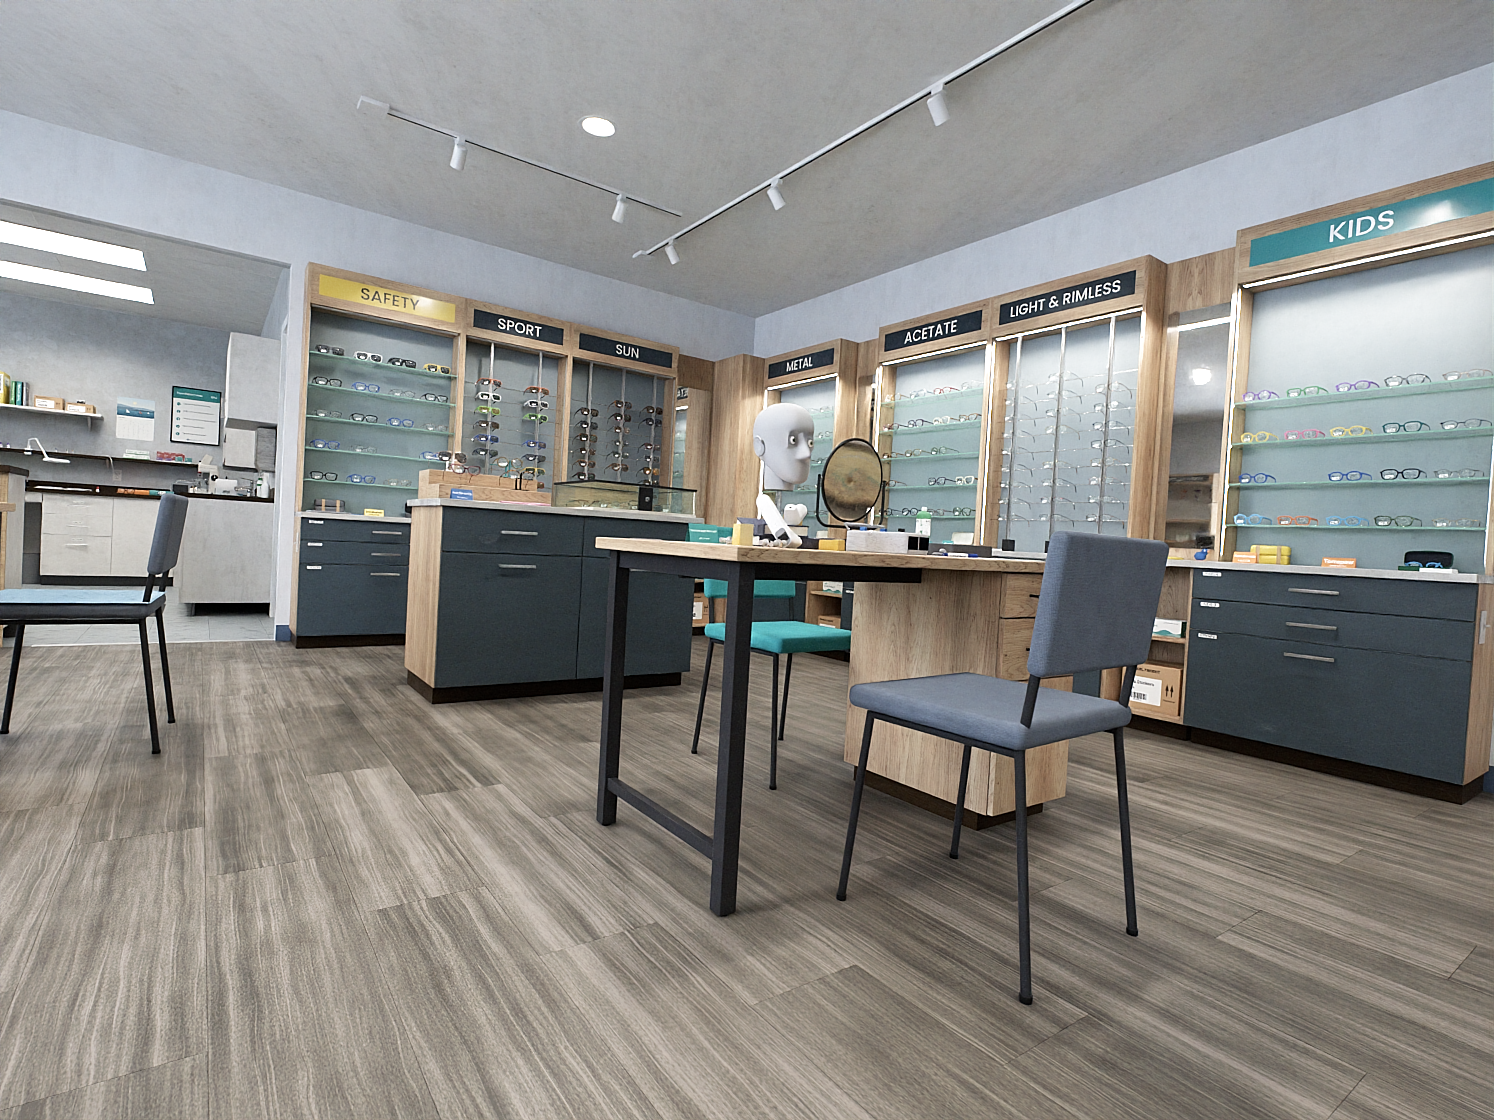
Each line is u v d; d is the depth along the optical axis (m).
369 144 3.938
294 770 2.275
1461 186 2.746
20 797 1.948
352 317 4.721
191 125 3.847
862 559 1.667
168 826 1.822
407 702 3.221
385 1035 1.124
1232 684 3.119
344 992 1.221
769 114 3.454
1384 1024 1.295
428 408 5.033
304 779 2.202
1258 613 3.051
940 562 1.823
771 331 6.410
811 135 3.611
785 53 3.019
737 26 2.877
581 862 1.752
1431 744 2.613
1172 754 3.074
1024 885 1.312
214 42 3.157
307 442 4.631
